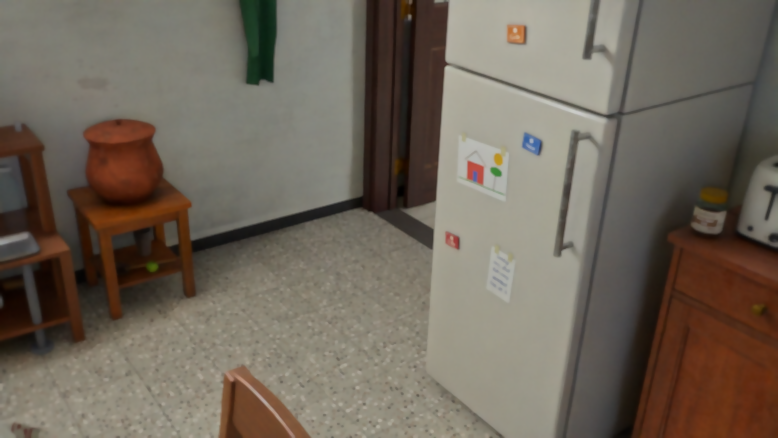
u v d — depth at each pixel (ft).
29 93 9.323
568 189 6.037
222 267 11.165
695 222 6.205
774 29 6.779
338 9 11.486
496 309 7.436
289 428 3.437
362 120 12.561
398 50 12.009
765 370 5.932
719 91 6.633
